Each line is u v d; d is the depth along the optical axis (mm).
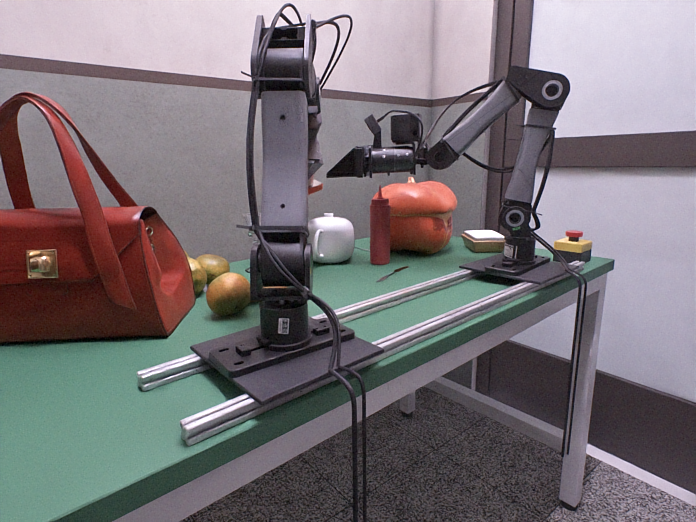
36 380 567
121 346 665
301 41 618
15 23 974
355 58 1563
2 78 975
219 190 1326
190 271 860
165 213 1238
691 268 1282
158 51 1160
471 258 1189
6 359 629
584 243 1095
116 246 650
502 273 928
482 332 752
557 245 1129
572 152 1470
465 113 999
